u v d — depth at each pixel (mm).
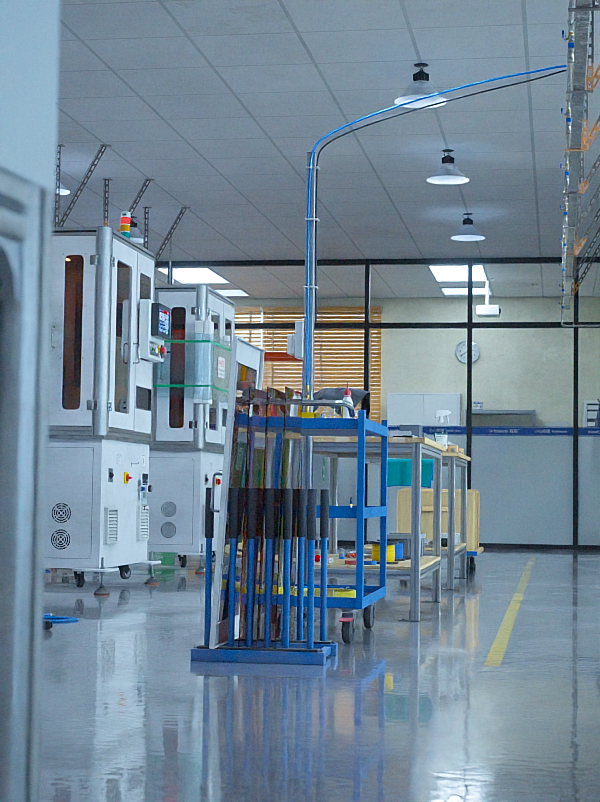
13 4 956
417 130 10555
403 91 9536
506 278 17711
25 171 973
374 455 7981
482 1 7773
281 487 5011
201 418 10422
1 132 939
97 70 9158
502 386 19293
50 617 6554
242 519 5299
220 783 2923
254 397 5116
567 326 15833
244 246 15668
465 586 9280
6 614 965
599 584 9693
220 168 11892
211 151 11301
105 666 4824
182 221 14262
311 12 7991
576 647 5644
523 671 4852
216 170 11969
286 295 19532
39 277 1000
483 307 17643
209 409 10618
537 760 3227
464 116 10145
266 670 4779
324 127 10507
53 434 8178
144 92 9649
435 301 19496
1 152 939
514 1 7766
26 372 975
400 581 9708
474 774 3055
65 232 8235
